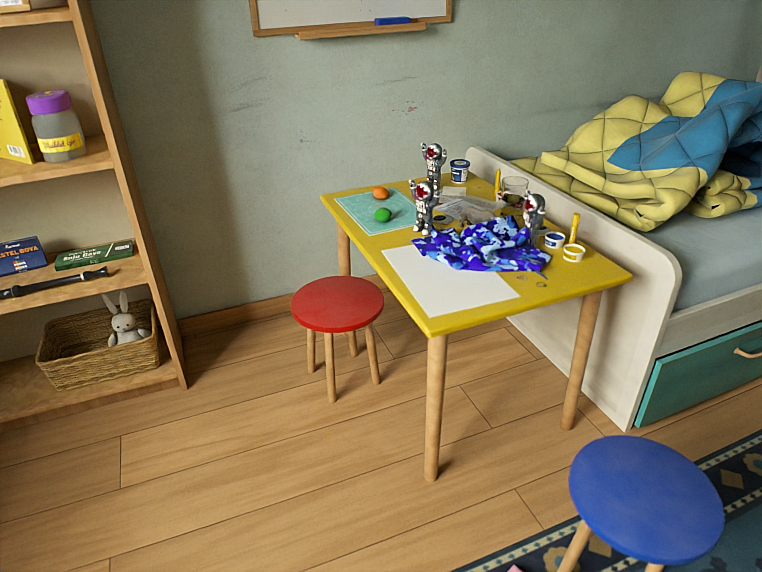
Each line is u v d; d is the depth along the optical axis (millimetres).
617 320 1373
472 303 1088
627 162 1587
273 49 1520
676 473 964
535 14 1770
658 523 880
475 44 1745
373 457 1399
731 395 1543
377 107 1729
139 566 1151
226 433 1482
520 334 1828
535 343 1765
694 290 1273
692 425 1452
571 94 1989
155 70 1432
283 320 1937
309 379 1664
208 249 1755
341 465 1379
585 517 902
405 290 1139
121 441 1463
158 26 1382
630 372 1368
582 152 1712
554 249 1275
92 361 1499
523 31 1785
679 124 1605
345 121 1712
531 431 1458
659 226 1455
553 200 1513
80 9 1077
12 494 1314
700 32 2072
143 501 1296
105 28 1338
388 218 1412
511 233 1328
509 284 1148
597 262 1217
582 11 1829
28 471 1376
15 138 1214
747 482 1275
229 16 1434
